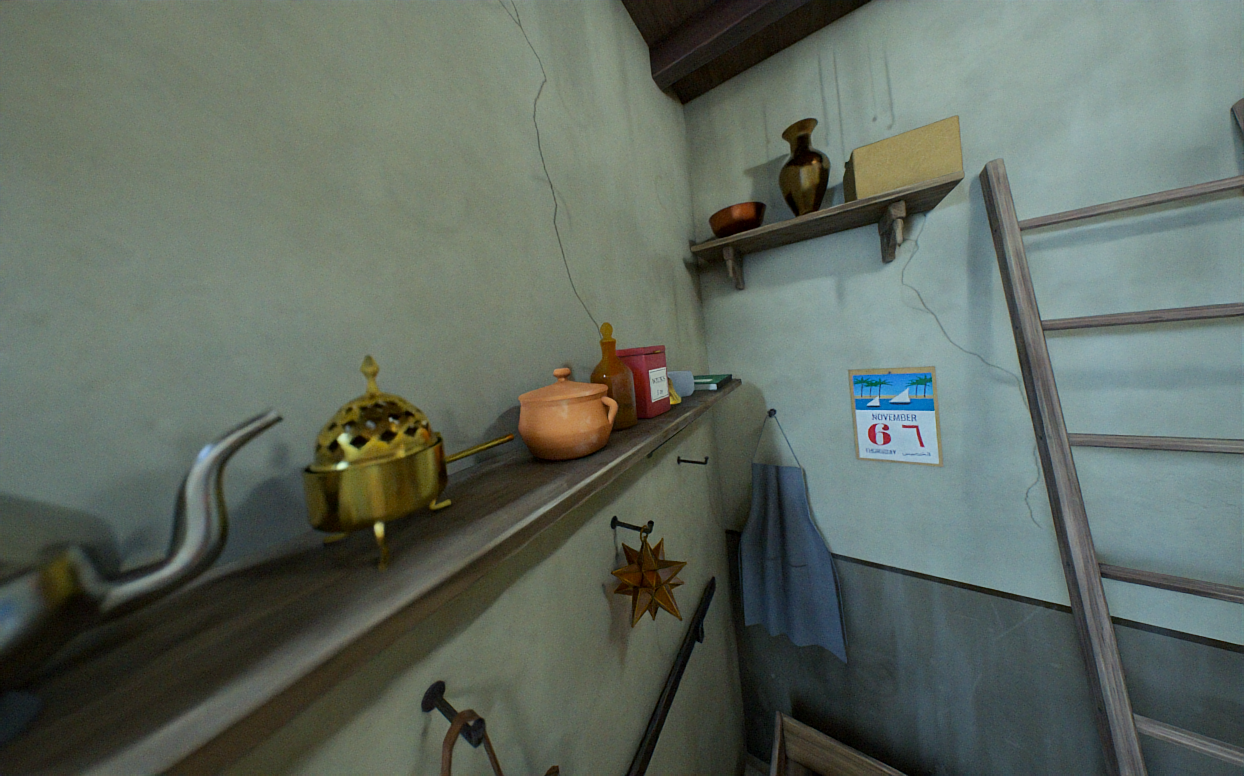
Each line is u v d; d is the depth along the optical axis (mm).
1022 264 798
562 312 612
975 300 938
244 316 270
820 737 1015
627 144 901
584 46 752
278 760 267
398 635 184
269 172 289
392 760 332
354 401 247
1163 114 748
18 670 122
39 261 200
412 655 355
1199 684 779
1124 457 814
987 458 949
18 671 122
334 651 161
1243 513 730
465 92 469
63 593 133
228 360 261
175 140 247
